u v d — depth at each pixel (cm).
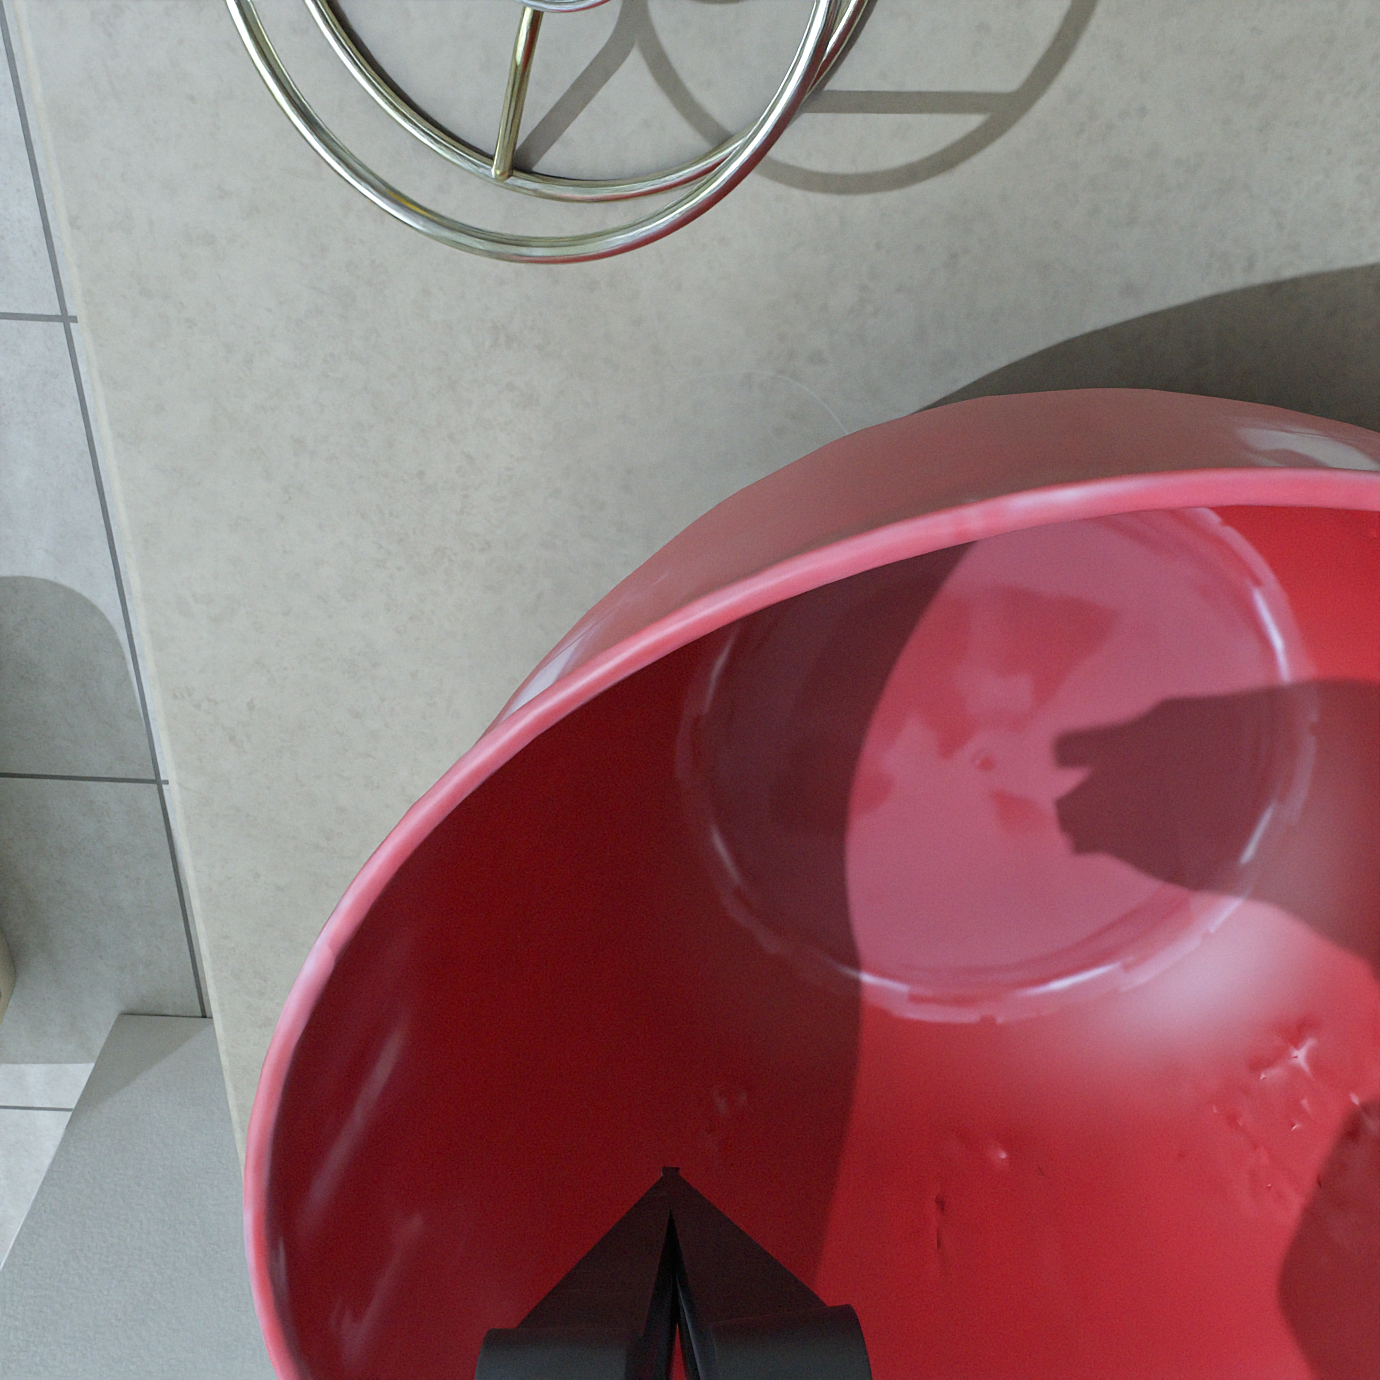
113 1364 137.8
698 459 33.7
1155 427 20.2
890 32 29.0
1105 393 23.6
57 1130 181.6
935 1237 38.8
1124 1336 37.1
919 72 29.3
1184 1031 39.0
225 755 38.6
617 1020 36.7
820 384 32.6
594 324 32.2
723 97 29.8
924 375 32.4
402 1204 29.7
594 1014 36.1
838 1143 39.5
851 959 40.2
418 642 36.6
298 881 40.6
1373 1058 35.8
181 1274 145.0
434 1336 30.4
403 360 32.9
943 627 35.0
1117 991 39.7
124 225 31.8
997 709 36.0
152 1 29.5
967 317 31.7
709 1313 21.0
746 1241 23.0
